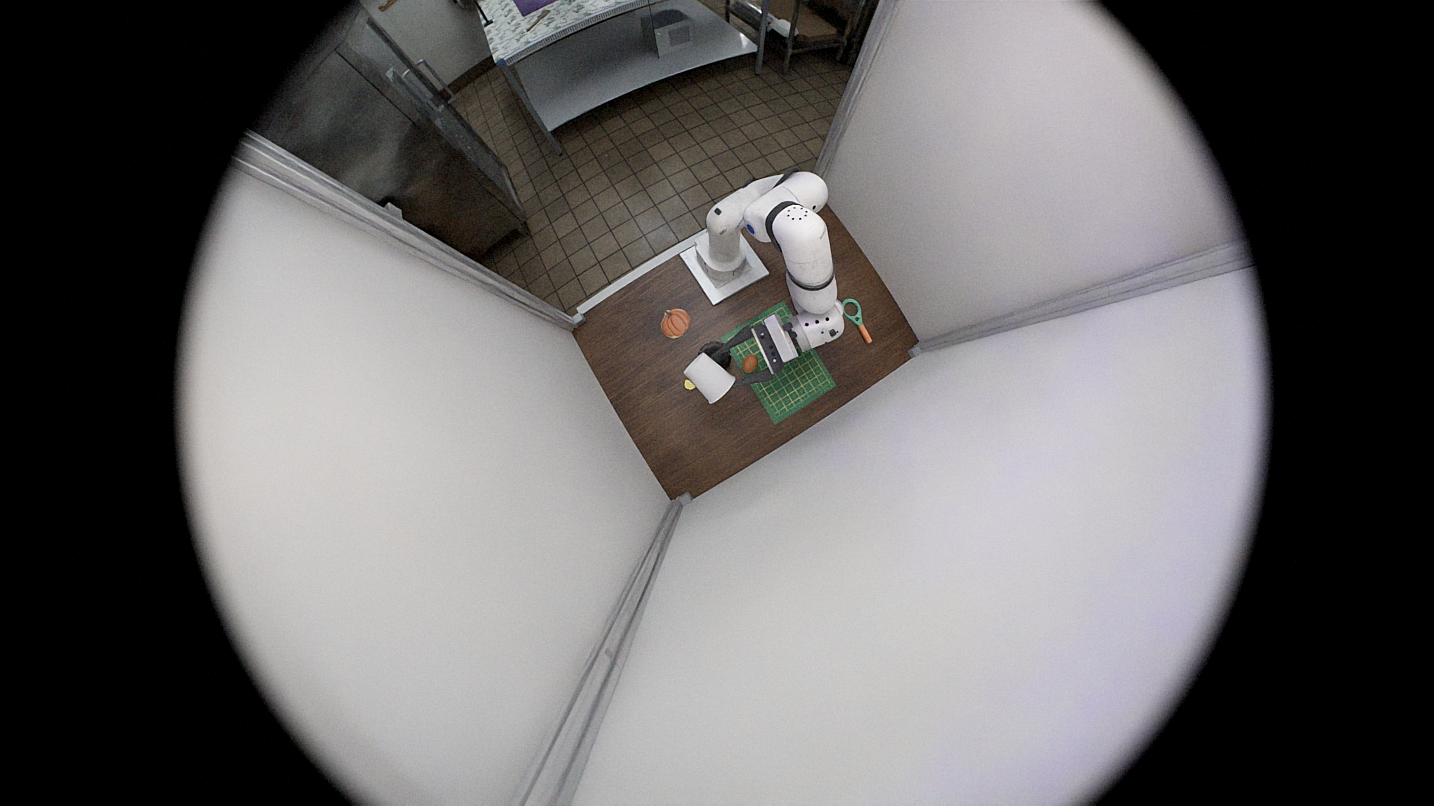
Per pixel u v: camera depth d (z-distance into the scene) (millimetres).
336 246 191
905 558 231
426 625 152
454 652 158
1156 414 125
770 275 930
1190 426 89
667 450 926
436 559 197
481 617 203
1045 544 142
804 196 475
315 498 117
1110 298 289
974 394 416
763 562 369
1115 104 132
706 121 1760
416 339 294
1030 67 201
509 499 333
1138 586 70
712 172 1755
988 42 222
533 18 891
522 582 275
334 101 346
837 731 122
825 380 925
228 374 67
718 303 930
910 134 493
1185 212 122
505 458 367
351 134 496
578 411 678
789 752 122
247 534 58
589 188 1755
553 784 119
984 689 95
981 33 218
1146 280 216
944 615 156
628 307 930
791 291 584
